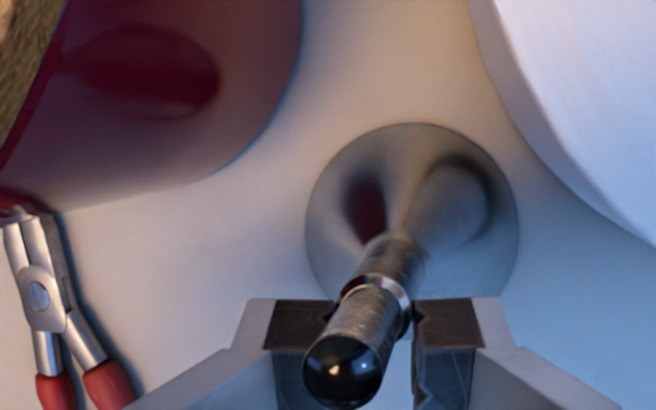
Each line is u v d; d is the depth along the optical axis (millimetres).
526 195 161
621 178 101
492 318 86
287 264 179
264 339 84
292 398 84
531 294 164
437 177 143
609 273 158
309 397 84
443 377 81
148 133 106
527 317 165
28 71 63
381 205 135
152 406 67
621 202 102
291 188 176
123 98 89
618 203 102
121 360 198
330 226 151
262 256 181
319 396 66
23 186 80
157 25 87
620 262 157
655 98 98
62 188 94
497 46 116
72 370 204
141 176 123
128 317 195
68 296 191
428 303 91
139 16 81
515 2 101
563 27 99
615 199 102
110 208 191
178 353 192
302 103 173
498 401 75
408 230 126
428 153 150
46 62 65
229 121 141
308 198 175
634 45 97
